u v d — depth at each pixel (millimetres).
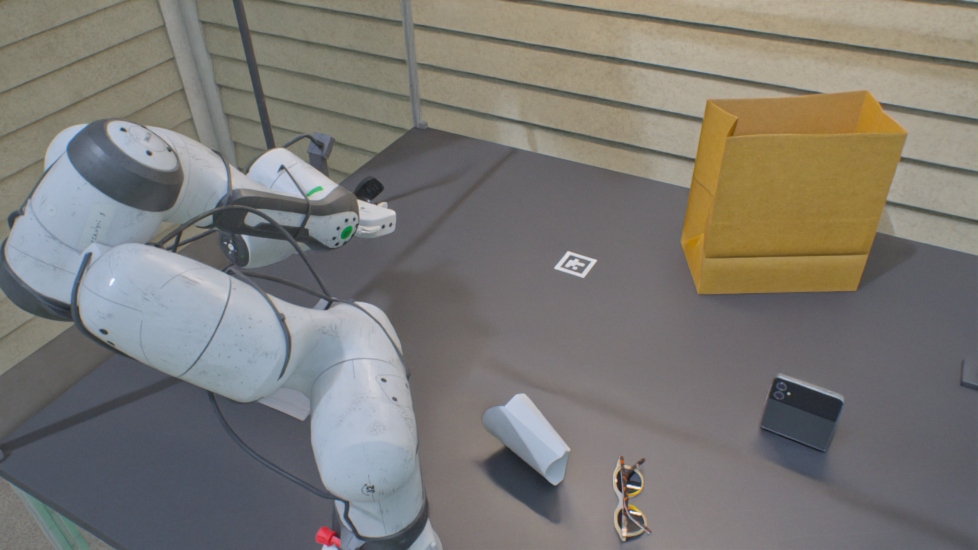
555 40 1818
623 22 1715
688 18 1629
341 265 1583
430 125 2170
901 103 1511
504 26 1869
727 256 1407
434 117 2150
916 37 1436
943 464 1131
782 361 1313
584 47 1790
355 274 1557
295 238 1000
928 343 1335
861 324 1380
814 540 1040
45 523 1303
